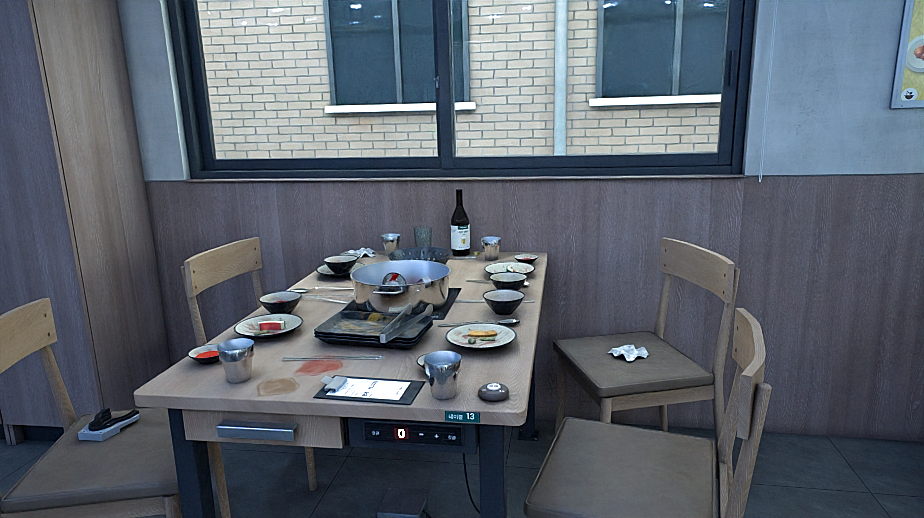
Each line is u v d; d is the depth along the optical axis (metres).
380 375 1.354
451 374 1.212
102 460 1.595
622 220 2.417
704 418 2.548
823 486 2.169
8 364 1.609
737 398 1.534
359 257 2.408
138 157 2.653
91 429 1.686
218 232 2.696
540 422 2.634
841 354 2.405
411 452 2.434
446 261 2.137
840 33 2.160
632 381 1.952
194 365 1.438
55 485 1.498
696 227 2.380
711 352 2.481
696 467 1.489
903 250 2.287
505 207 2.476
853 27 2.151
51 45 2.216
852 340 2.387
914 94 2.162
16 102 2.214
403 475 2.285
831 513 2.031
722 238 2.375
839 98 2.206
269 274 2.704
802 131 2.248
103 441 1.679
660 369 2.021
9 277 2.385
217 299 2.772
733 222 2.355
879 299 2.338
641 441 1.608
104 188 2.464
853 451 2.376
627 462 1.520
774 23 2.184
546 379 2.616
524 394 1.248
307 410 1.245
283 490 2.219
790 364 2.444
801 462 2.310
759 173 2.272
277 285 2.711
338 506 2.121
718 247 2.384
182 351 2.860
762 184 2.309
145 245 2.701
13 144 2.253
